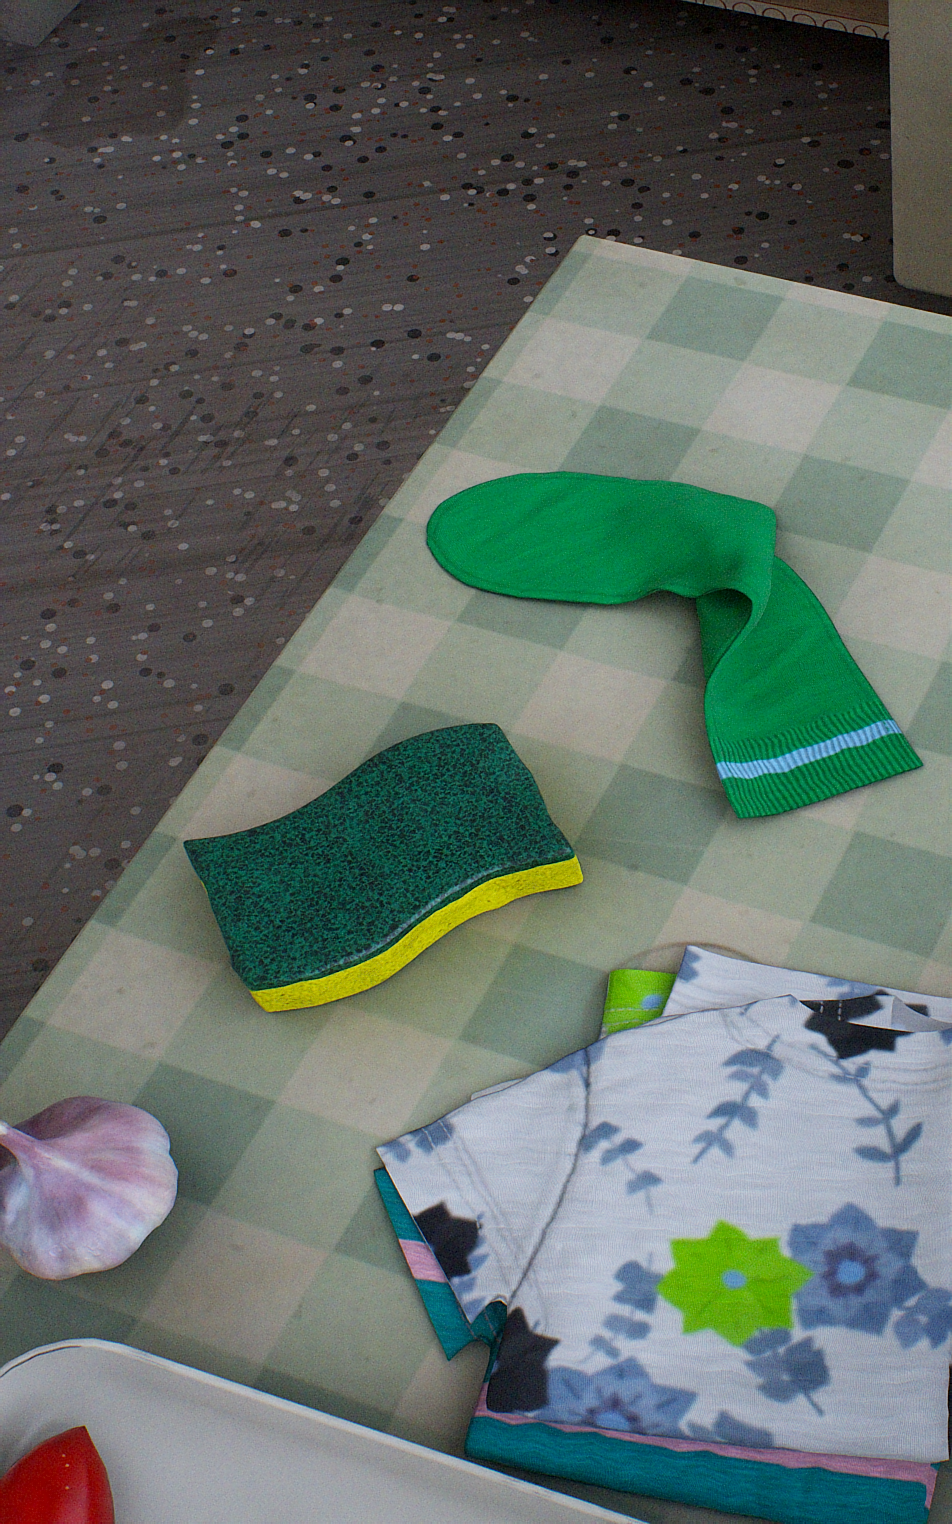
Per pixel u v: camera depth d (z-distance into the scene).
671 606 0.860
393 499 0.902
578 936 0.777
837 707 0.825
